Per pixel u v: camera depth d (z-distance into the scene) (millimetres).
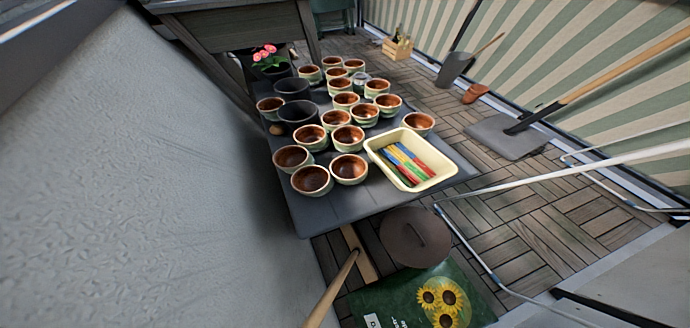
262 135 877
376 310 539
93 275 155
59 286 137
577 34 762
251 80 808
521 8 878
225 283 272
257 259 370
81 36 216
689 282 484
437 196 859
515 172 932
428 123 416
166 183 264
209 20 468
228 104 661
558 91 903
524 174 924
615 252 705
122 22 352
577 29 756
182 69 477
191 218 274
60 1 236
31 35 169
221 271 276
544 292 634
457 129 1133
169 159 291
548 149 1021
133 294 172
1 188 135
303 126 388
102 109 233
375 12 1899
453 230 753
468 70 1282
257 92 578
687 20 555
